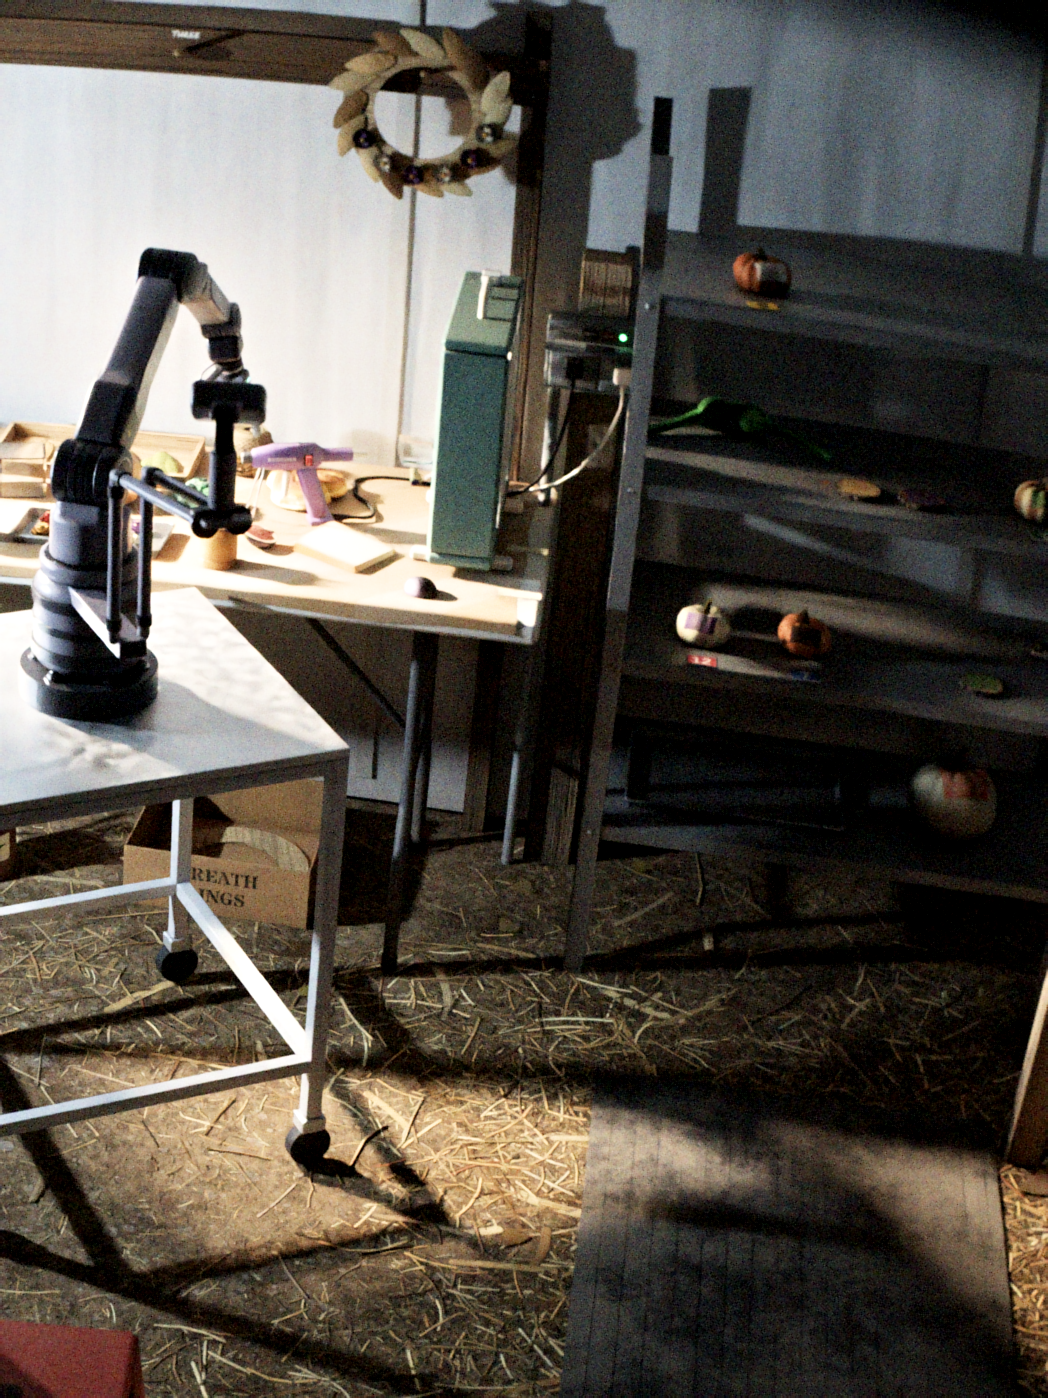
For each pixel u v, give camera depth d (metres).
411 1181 3.891
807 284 3.837
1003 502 3.911
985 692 3.992
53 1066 4.141
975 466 4.047
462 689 4.706
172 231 4.349
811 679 4.022
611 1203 3.837
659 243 3.660
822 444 4.088
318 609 3.964
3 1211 3.819
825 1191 3.861
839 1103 4.062
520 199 4.113
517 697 4.688
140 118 4.243
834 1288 3.659
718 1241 3.756
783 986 4.369
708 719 4.622
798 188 4.026
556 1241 3.767
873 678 4.039
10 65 4.237
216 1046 4.195
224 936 4.101
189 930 4.498
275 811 4.782
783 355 4.200
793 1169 3.908
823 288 3.824
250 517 2.990
